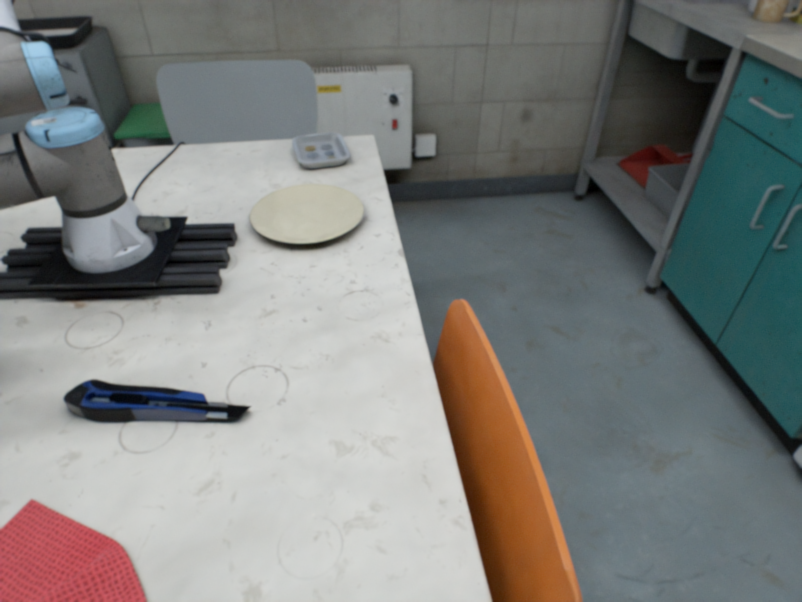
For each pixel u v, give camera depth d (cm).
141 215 79.5
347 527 52.5
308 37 195.4
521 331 181.5
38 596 46.5
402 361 69.7
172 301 78.0
